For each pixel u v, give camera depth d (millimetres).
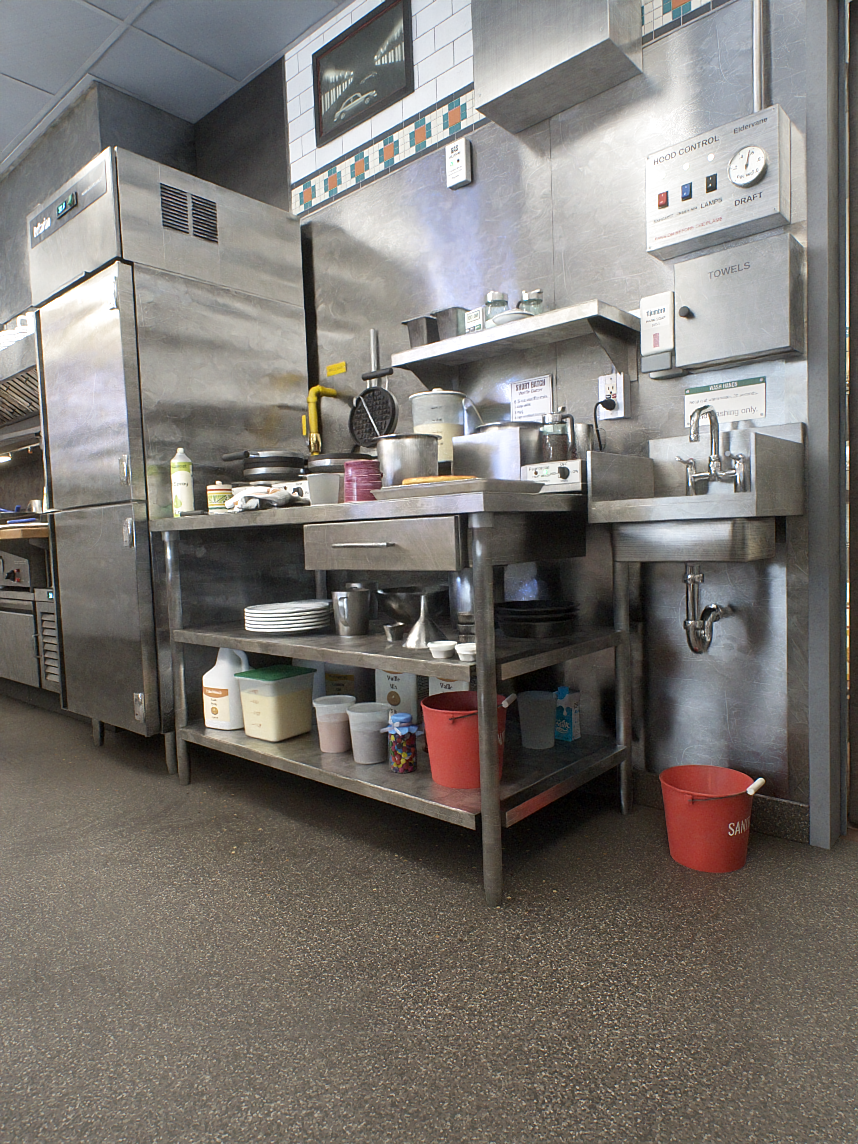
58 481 2692
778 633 1784
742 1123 957
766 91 1714
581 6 1807
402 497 1611
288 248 2775
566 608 1834
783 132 1648
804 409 1707
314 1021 1191
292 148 2859
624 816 1983
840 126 1707
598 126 2001
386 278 2573
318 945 1413
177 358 2434
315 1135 964
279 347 2748
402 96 2446
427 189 2420
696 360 1749
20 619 3385
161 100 3122
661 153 1800
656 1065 1066
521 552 1660
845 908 1474
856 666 1829
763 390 1763
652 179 1820
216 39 2756
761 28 1674
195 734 2271
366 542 1657
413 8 2404
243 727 2302
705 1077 1039
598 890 1585
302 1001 1244
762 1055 1078
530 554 1688
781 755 1800
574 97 2004
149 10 2593
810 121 1654
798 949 1340
